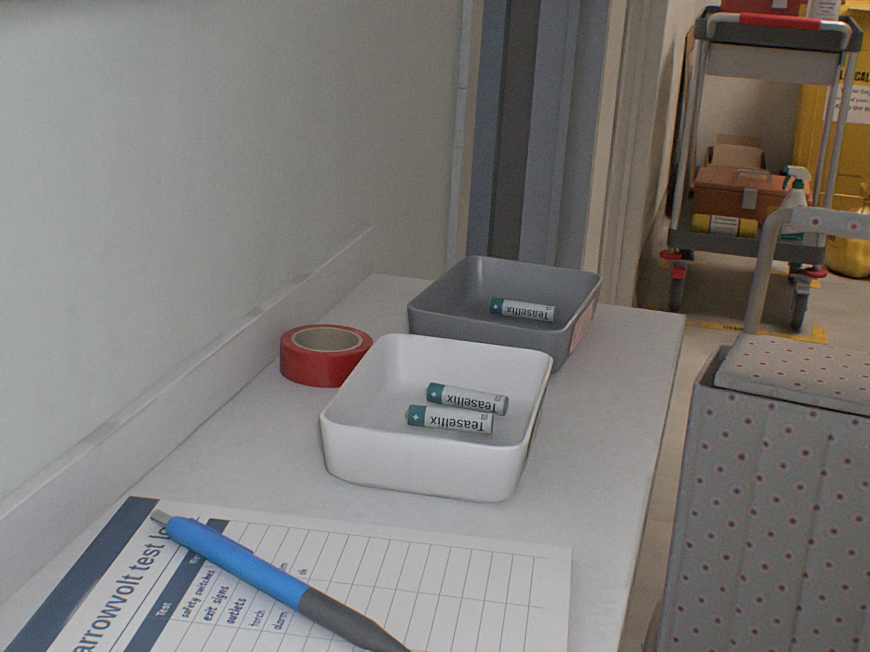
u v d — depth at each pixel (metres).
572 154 2.153
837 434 1.517
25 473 0.473
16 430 0.462
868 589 1.560
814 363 1.611
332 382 0.669
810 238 3.891
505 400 0.635
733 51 3.619
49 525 0.480
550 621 0.456
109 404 0.532
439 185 1.078
